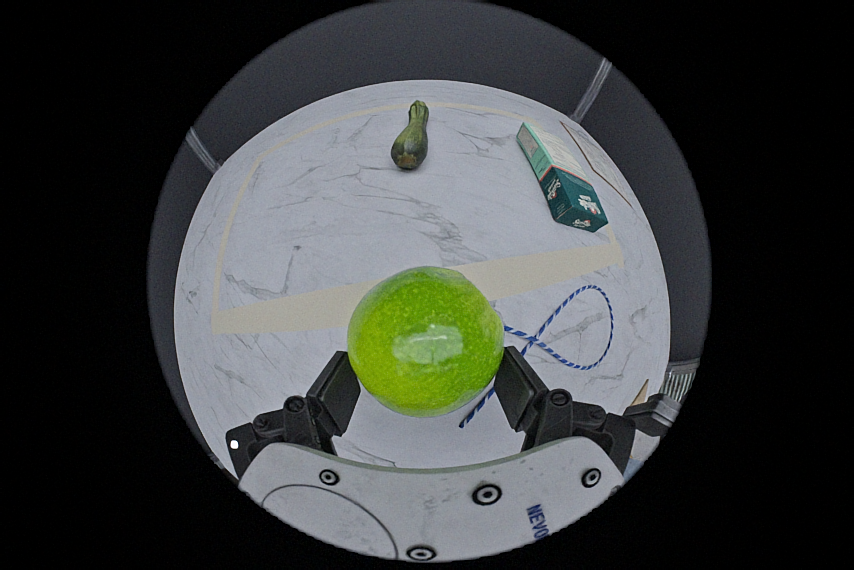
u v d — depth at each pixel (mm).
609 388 120
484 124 223
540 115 295
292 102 234
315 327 132
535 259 158
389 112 223
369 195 166
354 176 173
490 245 158
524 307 146
